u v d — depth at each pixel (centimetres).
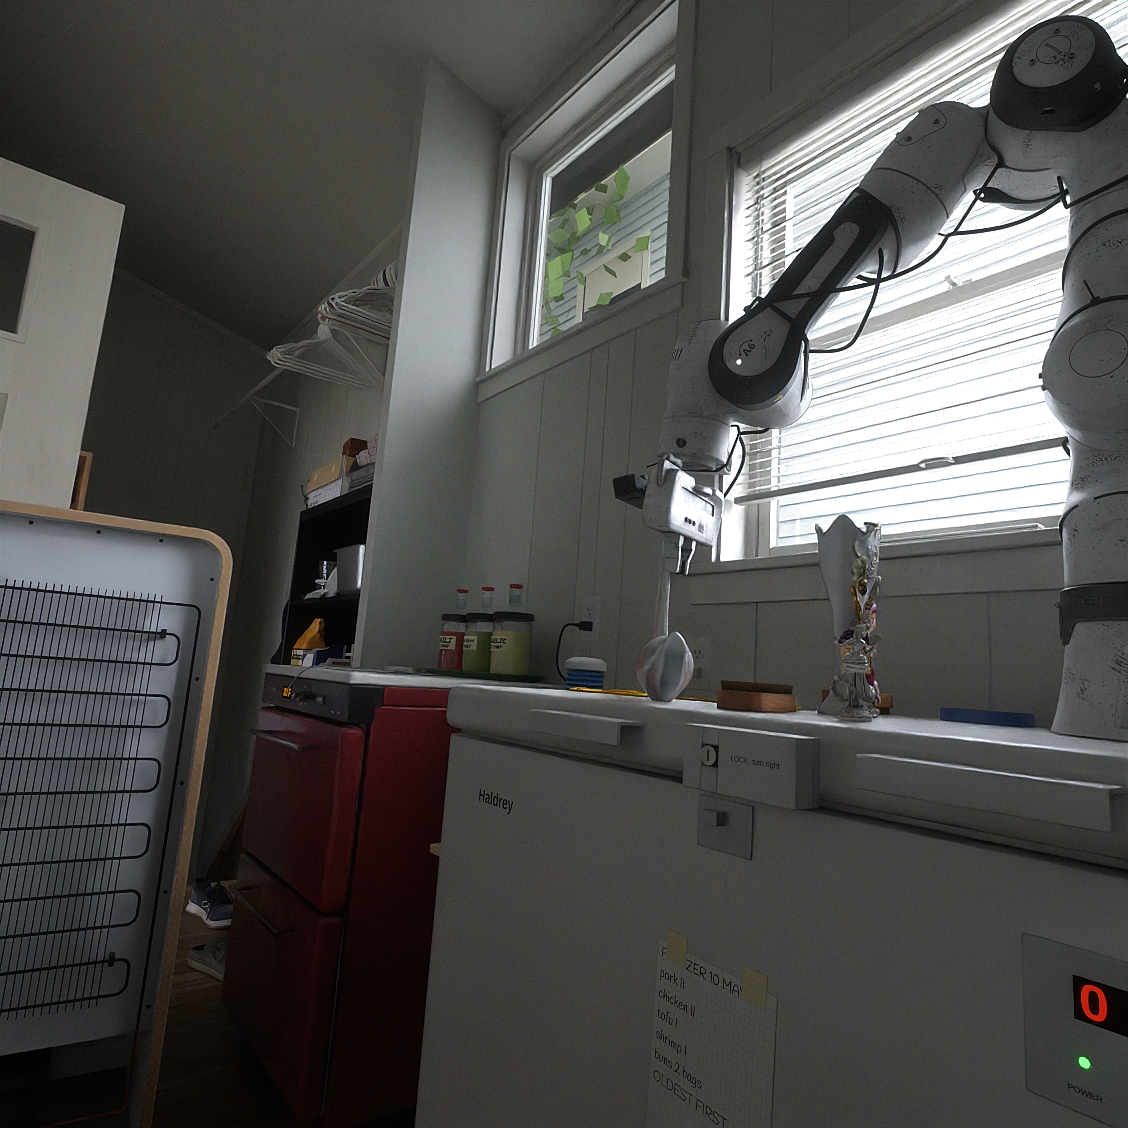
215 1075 153.8
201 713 133.7
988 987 46.5
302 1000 133.6
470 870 94.1
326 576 285.6
